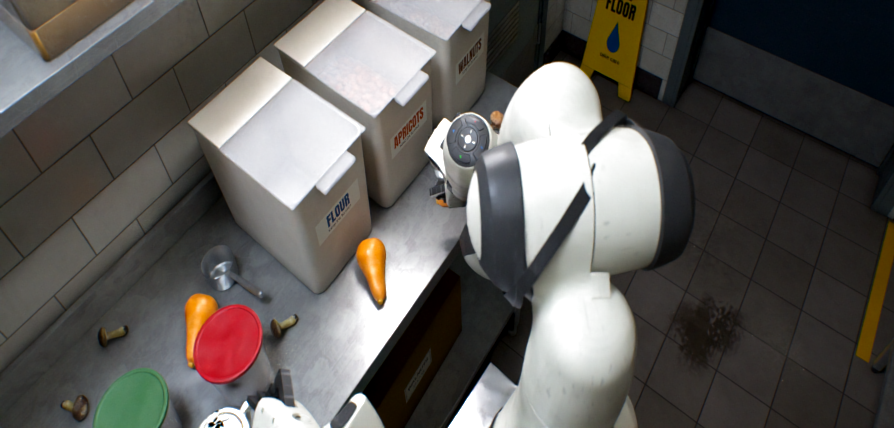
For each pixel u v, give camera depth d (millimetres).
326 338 1201
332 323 1219
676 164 504
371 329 1207
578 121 565
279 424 580
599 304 508
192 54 1236
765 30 2565
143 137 1209
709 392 2059
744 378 2081
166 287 1288
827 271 2299
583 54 3016
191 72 1250
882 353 2014
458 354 1958
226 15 1273
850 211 2449
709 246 2389
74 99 1063
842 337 2147
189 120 1186
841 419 1986
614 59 2810
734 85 2791
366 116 1188
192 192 1352
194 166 1346
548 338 516
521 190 491
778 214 2458
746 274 2309
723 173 2593
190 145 1315
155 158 1251
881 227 2398
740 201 2505
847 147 2593
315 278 1216
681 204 498
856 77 2422
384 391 1616
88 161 1127
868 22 2291
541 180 494
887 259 2315
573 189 490
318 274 1212
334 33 1317
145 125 1203
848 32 2355
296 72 1300
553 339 511
